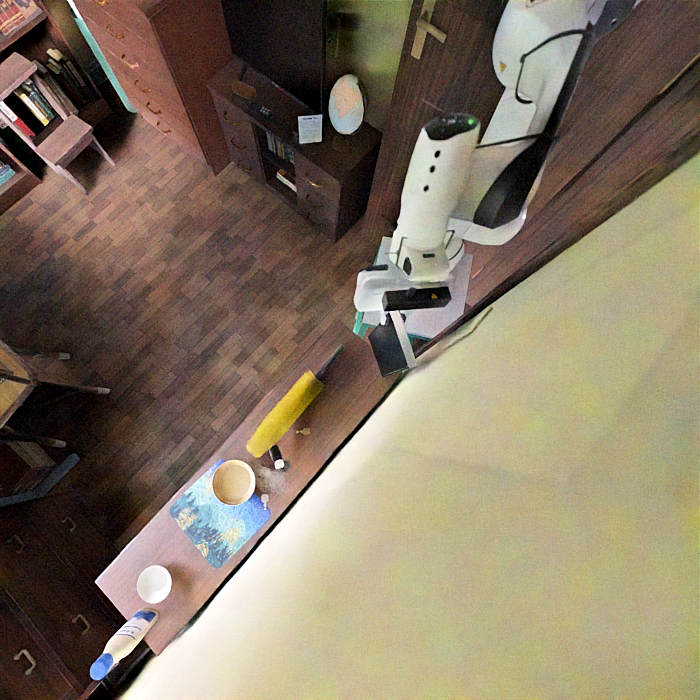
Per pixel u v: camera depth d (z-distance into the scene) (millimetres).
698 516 80
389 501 271
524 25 350
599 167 897
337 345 899
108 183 1987
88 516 1588
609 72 724
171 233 1904
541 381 202
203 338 1764
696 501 83
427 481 235
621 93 733
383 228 1689
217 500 820
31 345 1780
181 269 1853
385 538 223
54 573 1156
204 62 1471
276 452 798
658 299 162
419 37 907
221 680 292
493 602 111
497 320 441
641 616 75
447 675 105
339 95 1168
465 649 107
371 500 315
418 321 956
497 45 387
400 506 243
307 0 1030
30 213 1956
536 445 157
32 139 1797
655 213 250
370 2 1068
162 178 1985
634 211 296
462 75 912
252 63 1408
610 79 731
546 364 214
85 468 1636
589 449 126
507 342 326
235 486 822
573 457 130
